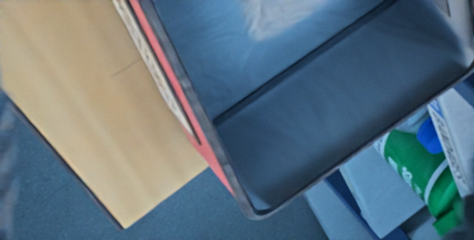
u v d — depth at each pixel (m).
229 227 2.470
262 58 0.691
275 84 0.703
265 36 0.681
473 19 0.657
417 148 1.462
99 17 0.612
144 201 0.725
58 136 0.651
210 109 0.695
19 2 0.579
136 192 0.716
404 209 1.735
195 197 2.345
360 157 1.590
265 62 0.695
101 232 2.259
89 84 0.639
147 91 0.666
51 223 2.168
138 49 0.611
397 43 0.703
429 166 1.450
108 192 0.702
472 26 0.662
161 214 2.322
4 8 0.577
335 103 0.692
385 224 1.733
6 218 0.110
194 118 0.605
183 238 2.409
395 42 0.703
